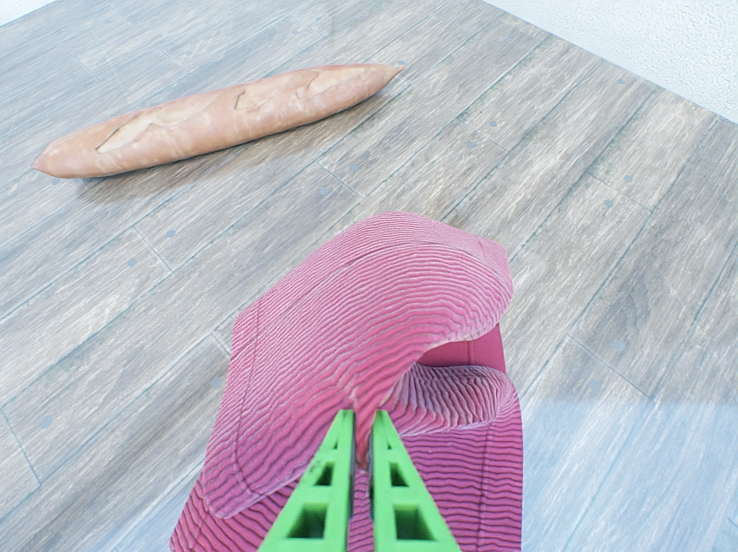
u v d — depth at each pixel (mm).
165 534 173
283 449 104
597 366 204
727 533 169
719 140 276
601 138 279
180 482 182
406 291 112
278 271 233
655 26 398
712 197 253
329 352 104
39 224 252
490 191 258
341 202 256
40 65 328
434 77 312
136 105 303
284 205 256
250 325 182
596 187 258
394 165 270
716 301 220
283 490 131
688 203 251
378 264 136
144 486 182
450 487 177
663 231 242
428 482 177
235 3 366
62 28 353
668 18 386
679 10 375
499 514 171
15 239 247
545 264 232
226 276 232
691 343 209
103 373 206
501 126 286
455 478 178
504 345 210
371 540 157
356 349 94
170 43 339
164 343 214
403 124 288
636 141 277
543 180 262
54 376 206
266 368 139
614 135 280
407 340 92
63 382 205
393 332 93
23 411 198
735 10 345
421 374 163
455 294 117
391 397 97
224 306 223
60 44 341
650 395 197
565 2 445
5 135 290
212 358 209
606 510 174
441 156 273
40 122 296
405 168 268
